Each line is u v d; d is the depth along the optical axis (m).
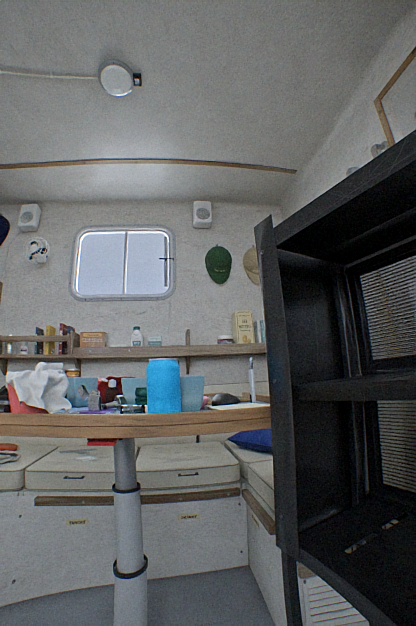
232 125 1.302
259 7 0.810
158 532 0.988
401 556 0.336
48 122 1.176
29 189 1.633
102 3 0.786
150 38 0.877
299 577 0.682
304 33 0.880
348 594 0.299
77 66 0.948
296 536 0.376
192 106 1.179
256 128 1.321
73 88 1.030
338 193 0.361
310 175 1.612
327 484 0.488
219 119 1.262
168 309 1.796
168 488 1.043
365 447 0.533
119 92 1.046
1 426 0.449
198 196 1.906
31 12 0.803
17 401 0.483
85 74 0.980
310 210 0.410
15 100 1.052
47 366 0.579
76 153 1.400
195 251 1.911
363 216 0.444
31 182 1.572
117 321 1.735
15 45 0.876
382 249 0.522
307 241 0.541
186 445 1.455
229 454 1.244
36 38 0.859
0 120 1.132
